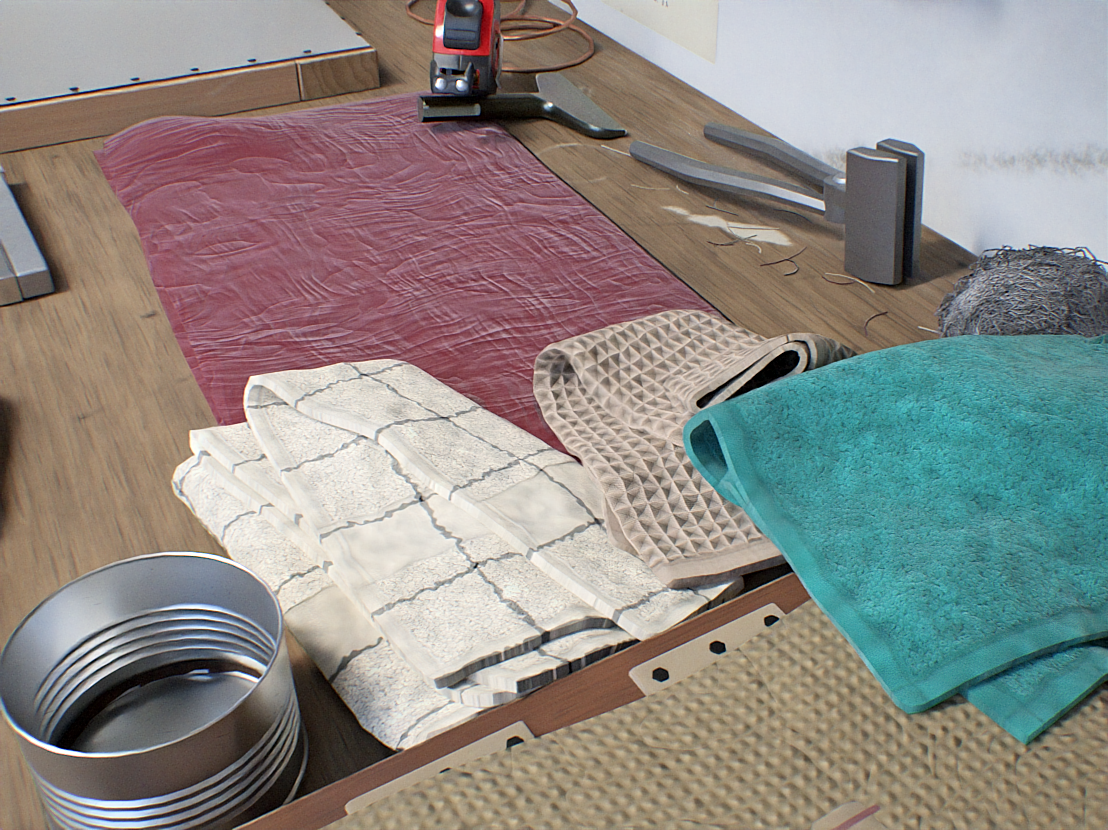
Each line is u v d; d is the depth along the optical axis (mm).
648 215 749
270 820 363
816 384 482
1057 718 385
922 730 384
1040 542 435
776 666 405
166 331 642
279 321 644
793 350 533
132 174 789
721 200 765
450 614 434
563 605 438
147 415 581
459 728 391
